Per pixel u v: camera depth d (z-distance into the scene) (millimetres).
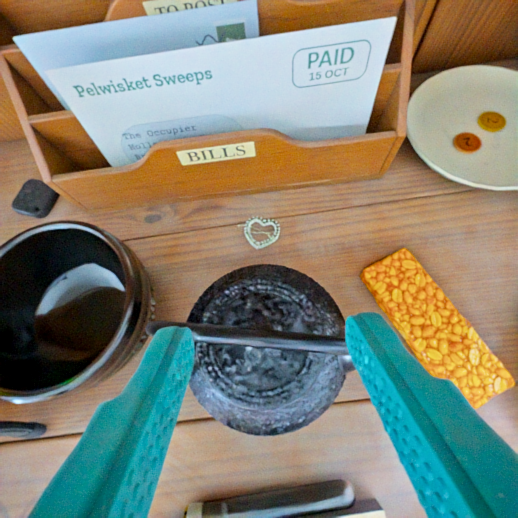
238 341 112
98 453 58
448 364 201
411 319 213
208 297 197
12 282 214
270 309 174
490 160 260
